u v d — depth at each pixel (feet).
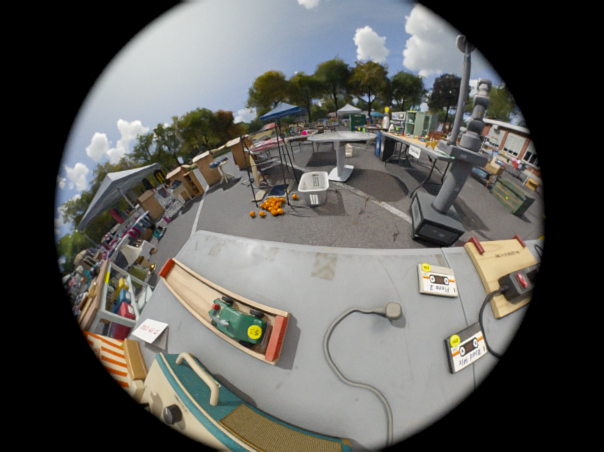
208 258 1.018
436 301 0.389
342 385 0.254
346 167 7.556
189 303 0.643
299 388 0.271
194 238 1.312
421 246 2.710
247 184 8.888
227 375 0.307
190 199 10.684
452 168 1.612
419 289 0.489
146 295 2.352
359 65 41.954
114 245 3.276
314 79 58.647
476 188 3.505
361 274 0.691
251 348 0.422
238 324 0.422
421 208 2.660
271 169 10.409
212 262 0.974
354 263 0.760
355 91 60.141
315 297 0.650
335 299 0.616
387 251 0.753
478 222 2.210
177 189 8.356
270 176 9.031
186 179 9.319
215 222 5.858
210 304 0.646
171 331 0.456
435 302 0.388
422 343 0.271
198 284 0.777
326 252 0.874
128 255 2.559
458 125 0.929
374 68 37.784
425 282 0.480
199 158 9.610
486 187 3.057
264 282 0.778
